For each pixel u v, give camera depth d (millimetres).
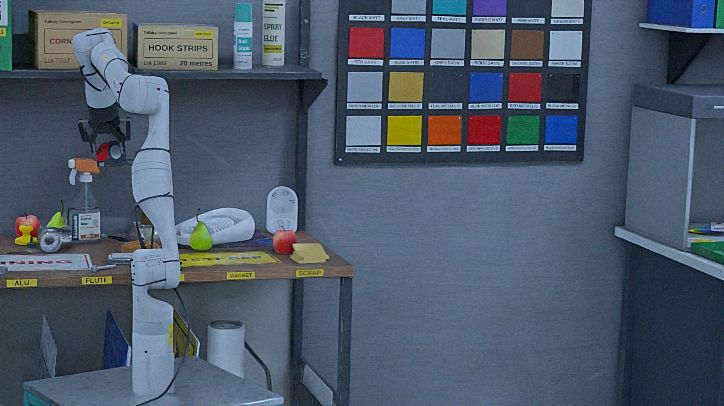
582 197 4743
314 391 4292
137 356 3333
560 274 4767
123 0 4210
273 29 4177
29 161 4208
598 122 4715
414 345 4657
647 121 4585
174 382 3443
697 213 4802
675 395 4535
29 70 3874
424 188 4578
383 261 4578
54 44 3915
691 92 4413
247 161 4397
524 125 4625
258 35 4342
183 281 3817
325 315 4552
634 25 4695
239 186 4402
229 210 4309
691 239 4500
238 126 4371
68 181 4250
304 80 4347
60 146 4227
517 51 4576
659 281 4620
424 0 4459
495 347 4742
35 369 4282
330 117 4450
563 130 4667
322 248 3997
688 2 4442
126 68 3534
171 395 3342
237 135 4374
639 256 4744
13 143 4186
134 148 4291
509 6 4546
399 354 4647
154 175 3350
